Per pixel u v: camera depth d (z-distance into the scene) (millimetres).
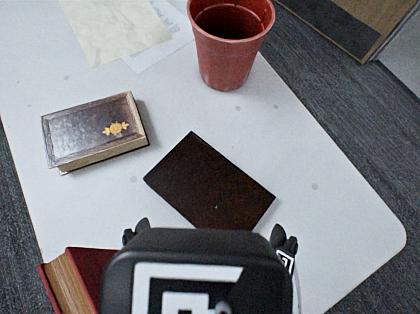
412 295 1074
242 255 63
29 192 440
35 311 976
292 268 207
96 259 260
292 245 226
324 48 1646
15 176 1187
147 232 78
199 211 419
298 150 504
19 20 605
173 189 431
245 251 65
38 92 525
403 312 1046
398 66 1618
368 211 461
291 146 507
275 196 437
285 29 1699
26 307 980
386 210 463
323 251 427
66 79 542
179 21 628
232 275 63
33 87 529
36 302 988
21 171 455
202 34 404
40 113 505
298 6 1676
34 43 578
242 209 424
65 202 437
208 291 62
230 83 522
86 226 423
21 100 515
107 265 63
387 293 1072
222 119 523
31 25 600
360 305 1047
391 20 1317
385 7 1301
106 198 443
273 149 502
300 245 429
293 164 491
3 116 498
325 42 1670
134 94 537
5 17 606
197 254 63
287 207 455
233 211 422
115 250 335
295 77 1532
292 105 548
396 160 1337
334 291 403
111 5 642
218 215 418
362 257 427
